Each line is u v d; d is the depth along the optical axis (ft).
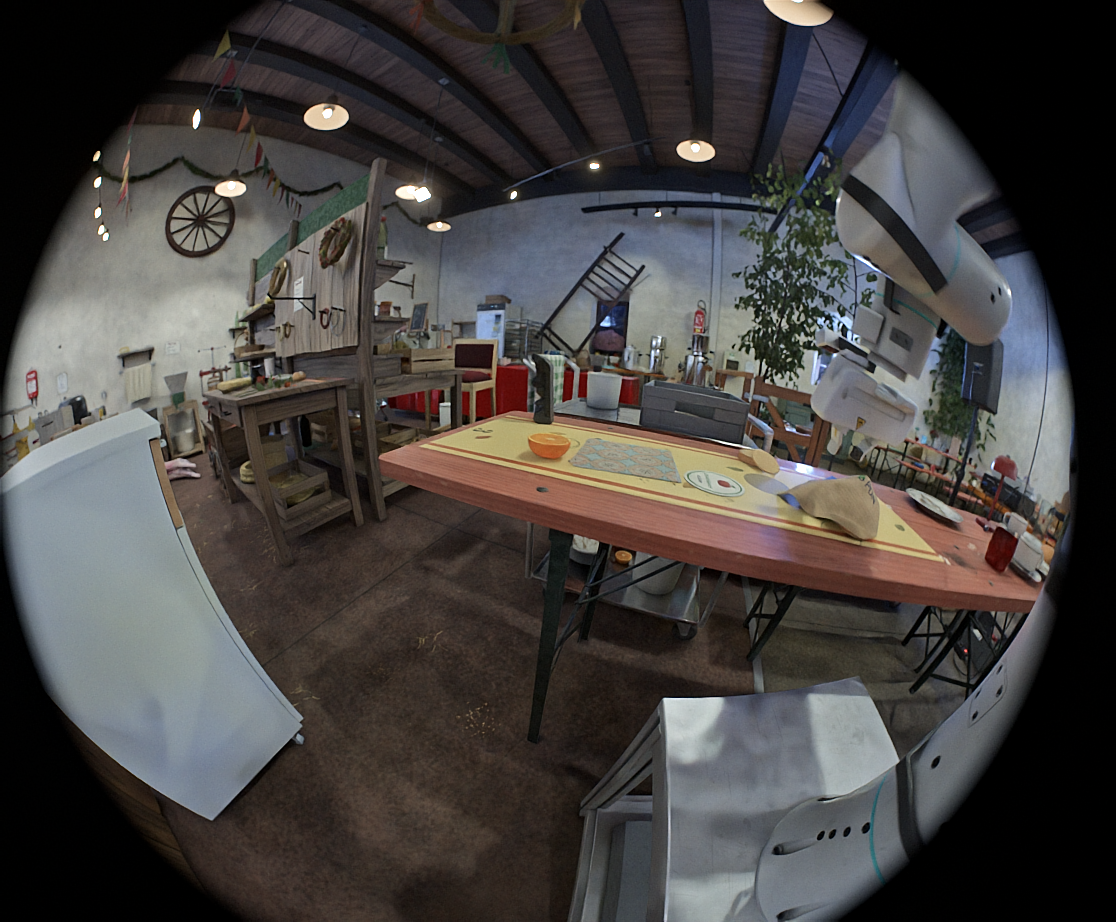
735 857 0.298
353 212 3.649
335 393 4.391
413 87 6.010
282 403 3.559
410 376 5.531
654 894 0.286
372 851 0.966
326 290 4.394
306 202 9.630
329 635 2.972
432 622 3.496
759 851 0.285
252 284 6.203
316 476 4.540
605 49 4.017
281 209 8.661
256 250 8.559
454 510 6.204
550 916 0.657
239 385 4.260
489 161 12.772
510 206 16.468
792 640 3.030
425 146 10.721
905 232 0.265
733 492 1.405
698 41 2.668
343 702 2.229
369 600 3.662
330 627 3.088
